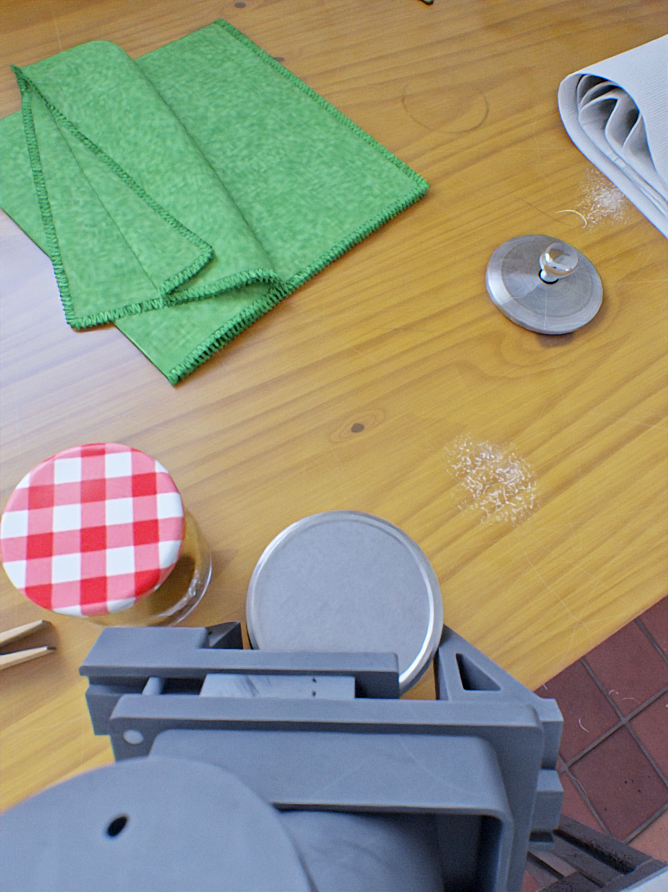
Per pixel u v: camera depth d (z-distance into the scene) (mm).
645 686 1121
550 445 290
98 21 381
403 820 126
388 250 328
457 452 284
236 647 205
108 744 225
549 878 440
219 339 286
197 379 288
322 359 298
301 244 321
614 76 331
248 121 350
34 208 312
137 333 290
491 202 349
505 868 125
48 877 62
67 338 290
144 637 164
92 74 335
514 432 291
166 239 302
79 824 67
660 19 433
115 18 384
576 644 254
